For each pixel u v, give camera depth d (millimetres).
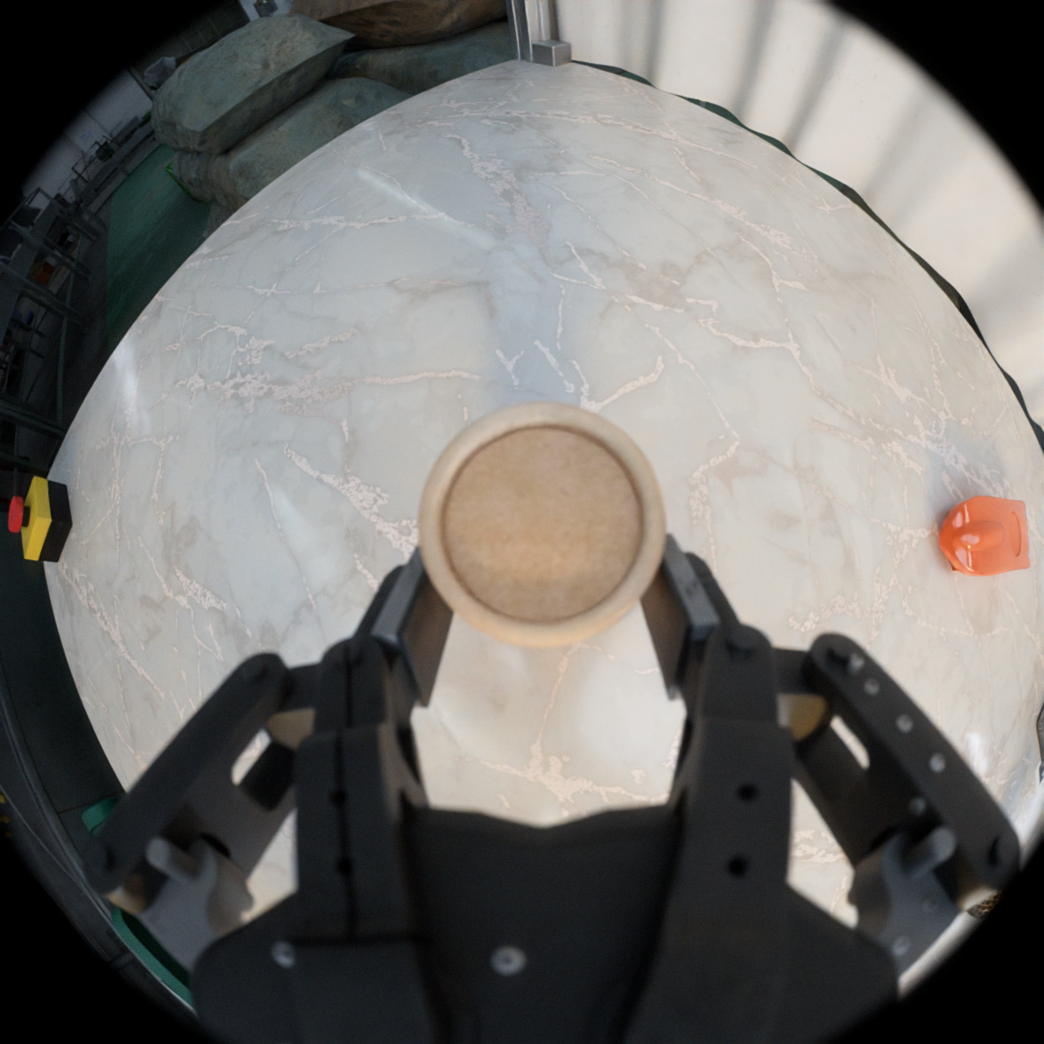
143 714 217
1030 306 114
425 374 229
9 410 714
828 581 191
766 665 55
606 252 232
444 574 81
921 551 185
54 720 463
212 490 234
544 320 228
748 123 247
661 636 84
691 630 68
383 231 254
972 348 197
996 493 179
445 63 420
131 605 231
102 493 253
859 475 197
